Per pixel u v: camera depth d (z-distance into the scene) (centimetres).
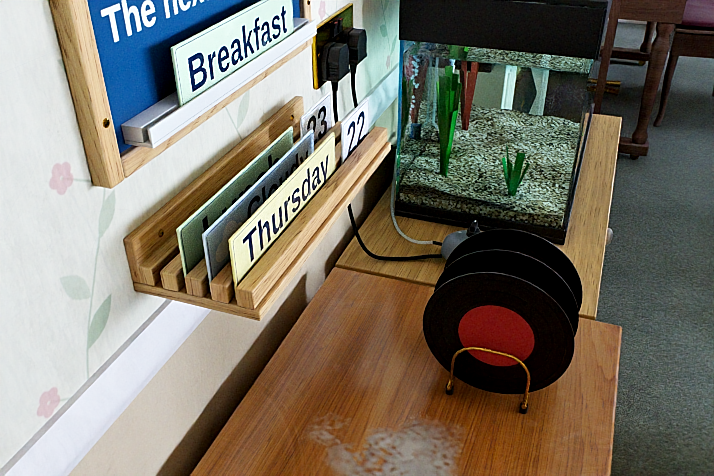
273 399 85.0
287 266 67.6
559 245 119.5
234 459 77.4
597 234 122.3
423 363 90.1
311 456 77.6
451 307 81.0
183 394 79.4
